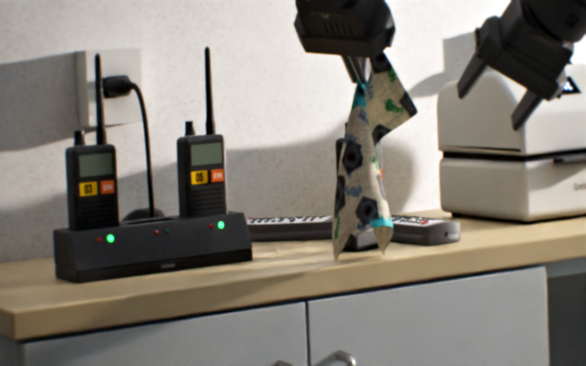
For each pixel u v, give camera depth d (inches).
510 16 77.22
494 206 89.16
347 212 75.94
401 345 77.97
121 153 89.48
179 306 72.49
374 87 78.32
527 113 79.86
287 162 94.23
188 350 72.83
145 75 90.01
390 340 77.68
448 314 79.16
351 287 76.53
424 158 98.53
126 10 89.40
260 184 93.46
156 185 90.49
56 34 87.59
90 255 76.54
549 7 75.41
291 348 75.23
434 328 78.81
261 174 93.48
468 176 91.29
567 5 75.03
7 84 86.43
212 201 80.58
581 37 76.47
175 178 91.01
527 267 81.85
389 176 97.43
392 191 97.55
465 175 91.56
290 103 94.22
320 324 75.90
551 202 87.50
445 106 93.00
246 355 74.17
